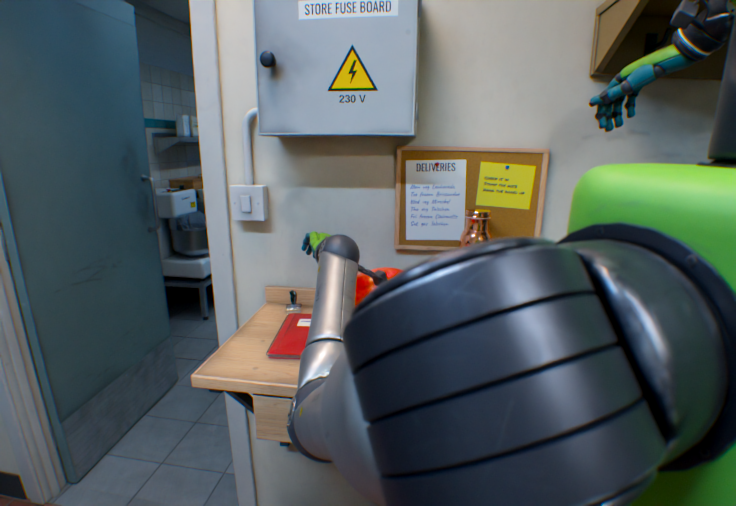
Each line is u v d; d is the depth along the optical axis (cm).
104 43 170.3
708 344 15.1
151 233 212.2
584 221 21.8
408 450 13.5
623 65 84.7
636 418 12.6
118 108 182.1
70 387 160.4
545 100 90.7
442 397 12.9
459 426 12.4
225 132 103.1
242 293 114.9
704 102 85.9
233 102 100.7
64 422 157.2
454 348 13.0
